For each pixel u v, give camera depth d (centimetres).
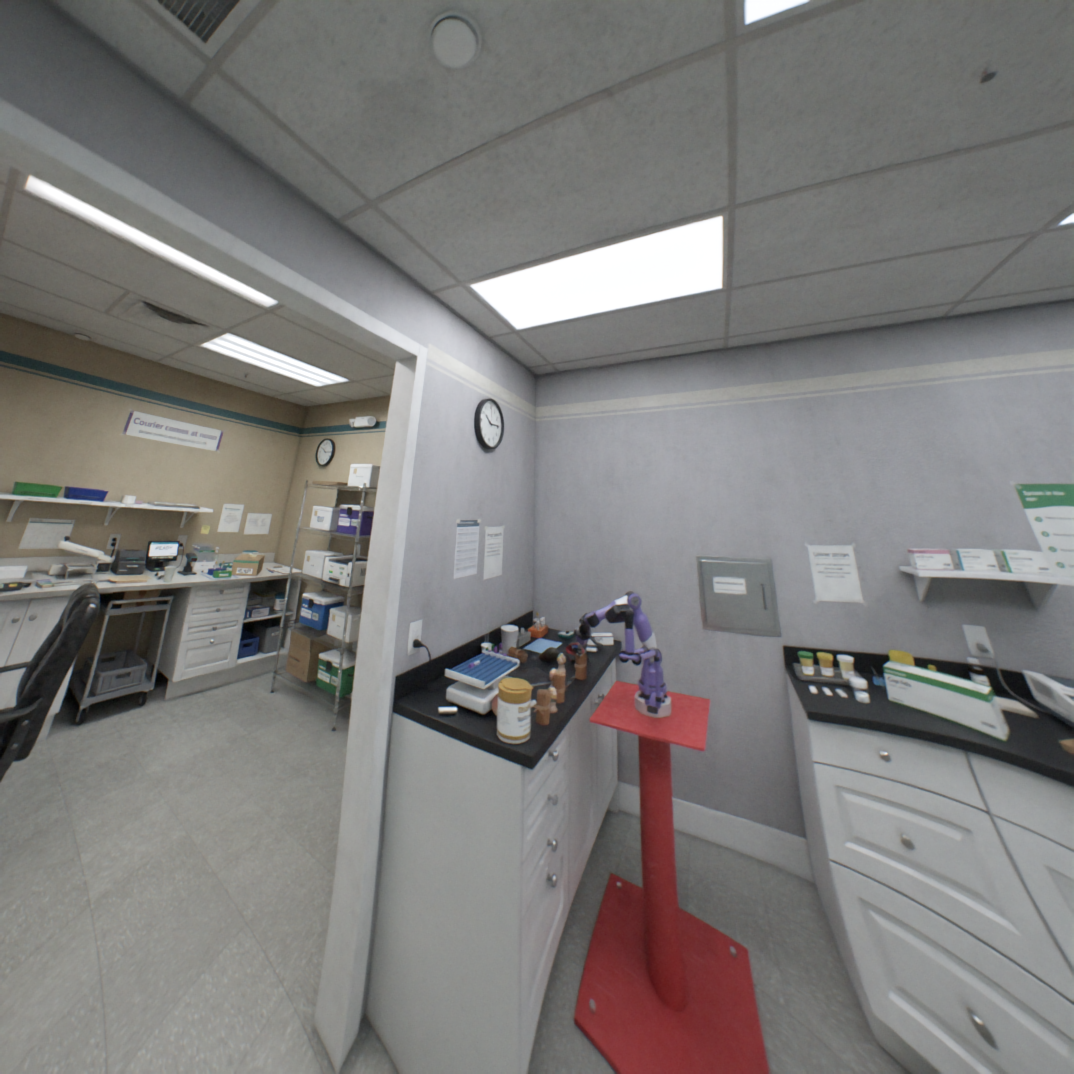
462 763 112.4
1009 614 137.3
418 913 100.7
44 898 121.9
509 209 136.6
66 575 219.9
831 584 173.5
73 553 236.9
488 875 96.3
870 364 197.1
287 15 77.2
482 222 143.7
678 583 209.0
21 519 225.3
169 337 264.0
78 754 179.3
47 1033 98.8
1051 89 77.9
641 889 133.7
